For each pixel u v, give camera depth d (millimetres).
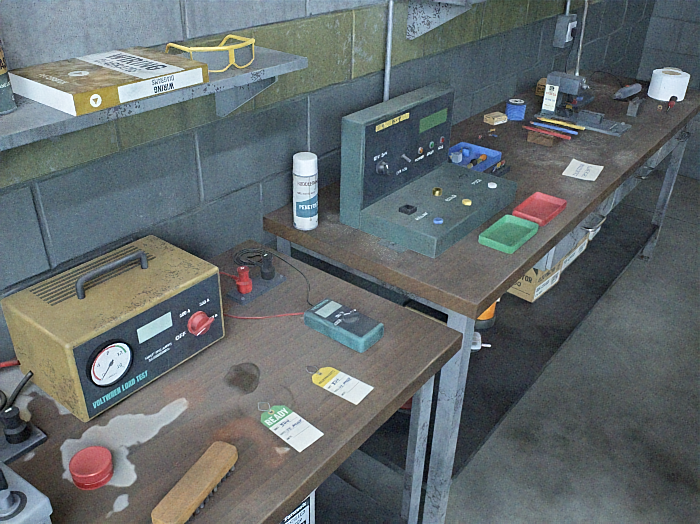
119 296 1207
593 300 2771
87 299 1195
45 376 1193
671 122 2653
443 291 1515
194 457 1125
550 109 2642
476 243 1717
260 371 1325
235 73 1292
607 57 3810
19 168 1222
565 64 3100
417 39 2151
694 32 4140
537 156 2277
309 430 1187
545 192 2013
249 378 1304
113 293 1214
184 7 1395
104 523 1006
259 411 1226
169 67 1182
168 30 1379
